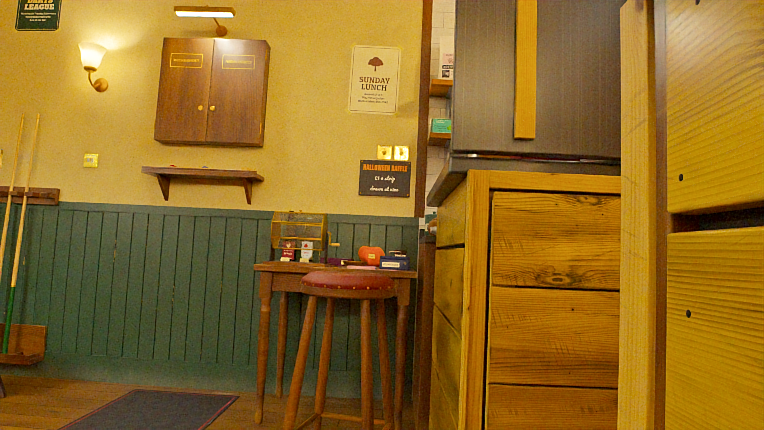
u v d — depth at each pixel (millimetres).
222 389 2734
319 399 1685
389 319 2756
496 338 1160
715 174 272
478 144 1236
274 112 2870
